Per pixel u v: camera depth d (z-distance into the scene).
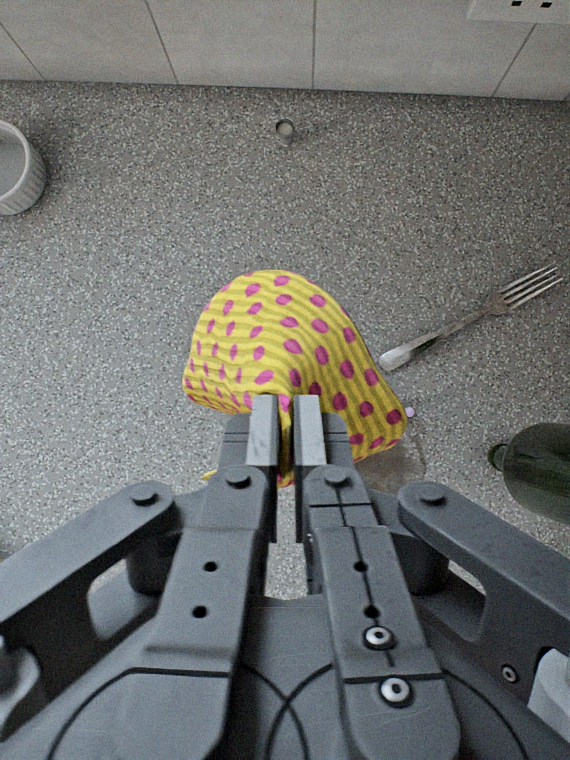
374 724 0.064
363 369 0.183
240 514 0.109
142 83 0.630
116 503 0.112
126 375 0.612
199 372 0.212
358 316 0.606
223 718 0.065
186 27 0.529
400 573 0.088
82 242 0.623
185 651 0.074
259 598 0.093
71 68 0.608
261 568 0.123
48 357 0.617
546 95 0.602
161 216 0.621
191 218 0.619
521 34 0.508
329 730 0.072
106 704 0.075
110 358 0.614
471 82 0.588
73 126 0.631
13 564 0.097
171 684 0.068
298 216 0.614
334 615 0.081
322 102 0.621
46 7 0.511
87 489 0.606
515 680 0.098
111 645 0.108
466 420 0.595
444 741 0.062
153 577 0.114
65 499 0.607
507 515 0.587
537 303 0.599
